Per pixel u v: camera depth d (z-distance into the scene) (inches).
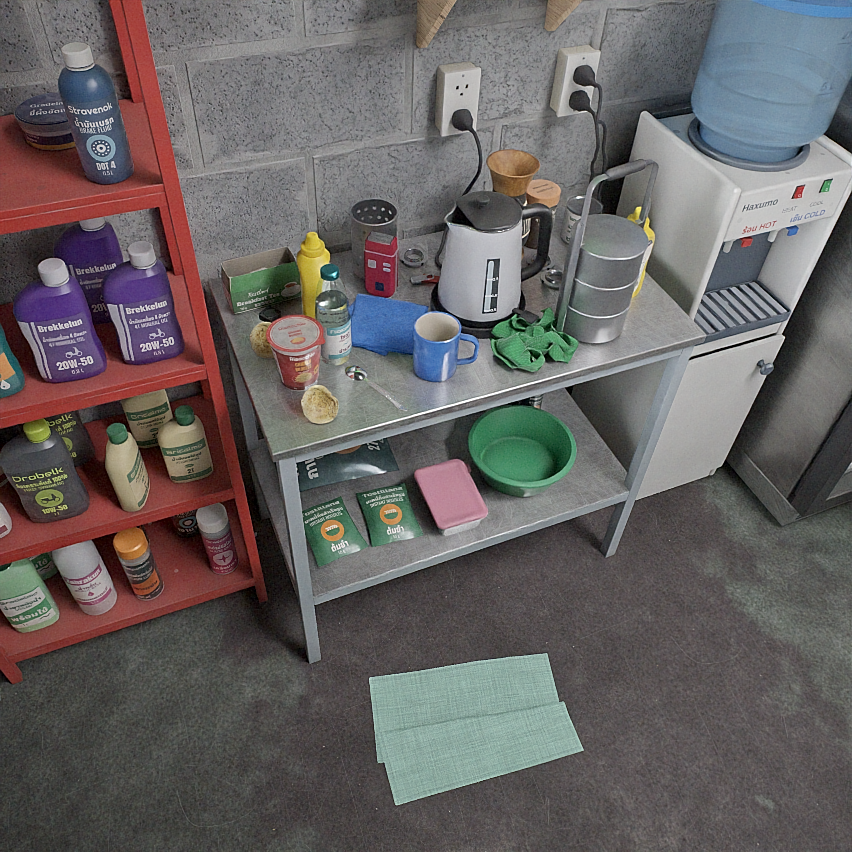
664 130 62.25
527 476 73.37
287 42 52.43
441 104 58.71
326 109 56.63
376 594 77.00
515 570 79.48
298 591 62.64
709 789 65.96
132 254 47.84
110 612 70.23
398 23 54.34
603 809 64.55
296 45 52.79
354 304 59.18
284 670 71.41
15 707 68.16
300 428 51.10
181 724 67.77
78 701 68.73
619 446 81.24
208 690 69.87
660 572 80.03
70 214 42.21
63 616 69.79
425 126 60.70
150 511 60.95
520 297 59.95
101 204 42.49
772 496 83.16
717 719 70.02
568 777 66.14
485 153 64.69
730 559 81.44
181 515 72.99
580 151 68.34
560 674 72.24
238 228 60.57
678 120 64.35
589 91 62.38
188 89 52.06
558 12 56.57
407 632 74.42
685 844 63.03
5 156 45.16
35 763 65.13
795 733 69.46
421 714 69.16
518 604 76.91
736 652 74.44
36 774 64.55
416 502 70.98
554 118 64.86
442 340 55.30
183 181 56.23
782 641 75.41
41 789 63.80
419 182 64.15
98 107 40.48
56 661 71.09
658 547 82.07
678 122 64.12
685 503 86.09
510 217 52.92
